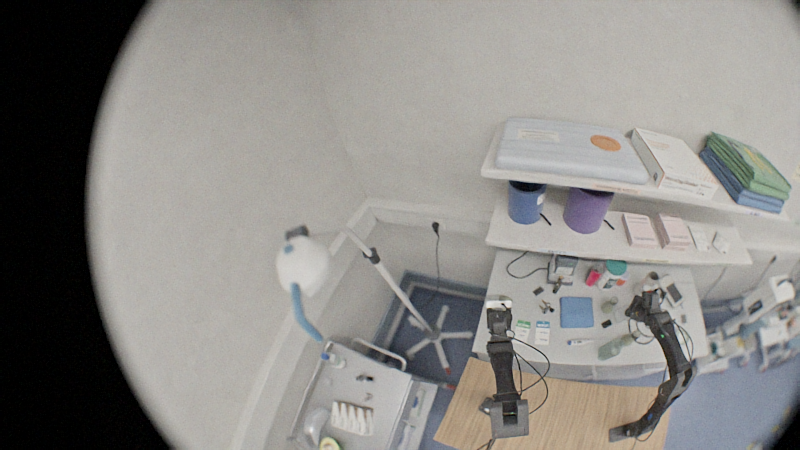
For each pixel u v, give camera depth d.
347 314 1.082
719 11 0.212
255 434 0.294
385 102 0.778
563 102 0.632
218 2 0.181
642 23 0.376
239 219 0.500
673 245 0.573
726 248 0.521
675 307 0.771
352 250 1.047
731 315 1.182
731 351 0.585
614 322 0.826
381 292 1.427
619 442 0.445
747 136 0.407
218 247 0.416
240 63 0.375
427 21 0.539
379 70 0.686
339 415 0.565
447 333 1.575
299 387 0.659
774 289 0.338
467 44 0.576
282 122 0.620
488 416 0.644
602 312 0.874
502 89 0.657
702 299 1.149
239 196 0.495
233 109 0.411
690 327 0.687
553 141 0.545
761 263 0.712
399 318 1.689
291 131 0.671
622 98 0.557
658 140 0.519
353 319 1.131
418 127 0.830
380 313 1.417
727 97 0.378
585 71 0.542
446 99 0.725
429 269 1.629
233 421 0.257
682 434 0.625
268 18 0.392
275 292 0.643
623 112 0.586
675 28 0.337
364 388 0.717
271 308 0.613
